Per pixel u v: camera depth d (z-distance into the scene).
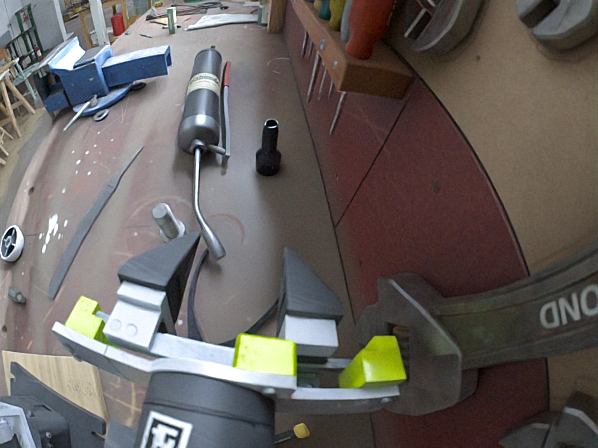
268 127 0.277
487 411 0.081
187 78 0.436
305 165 0.362
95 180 0.298
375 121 0.198
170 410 0.058
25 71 1.178
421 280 0.137
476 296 0.083
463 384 0.081
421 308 0.113
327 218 0.326
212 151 0.328
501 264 0.091
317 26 0.165
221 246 0.261
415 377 0.109
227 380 0.071
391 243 0.192
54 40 2.259
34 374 0.141
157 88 0.412
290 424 0.205
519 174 0.078
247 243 0.294
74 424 0.128
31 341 0.170
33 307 0.192
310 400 0.084
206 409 0.061
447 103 0.115
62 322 0.200
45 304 0.201
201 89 0.333
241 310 0.257
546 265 0.065
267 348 0.085
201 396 0.064
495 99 0.082
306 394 0.084
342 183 0.286
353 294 0.273
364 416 0.217
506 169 0.085
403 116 0.159
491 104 0.085
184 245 0.133
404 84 0.143
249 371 0.076
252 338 0.088
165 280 0.100
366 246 0.237
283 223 0.313
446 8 0.076
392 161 0.181
